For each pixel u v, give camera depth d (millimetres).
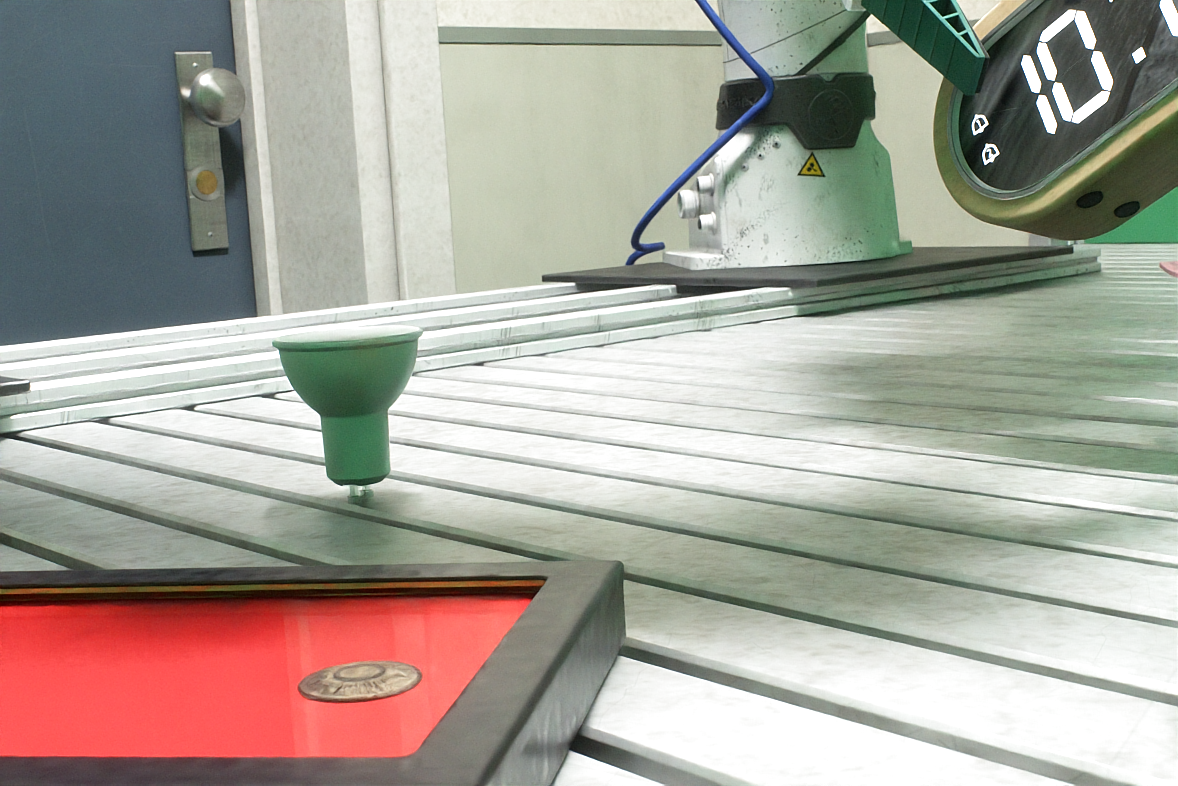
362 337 535
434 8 1659
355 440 546
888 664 345
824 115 1222
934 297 1206
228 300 1764
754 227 1240
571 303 1134
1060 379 746
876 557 438
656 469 584
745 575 427
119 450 703
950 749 307
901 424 658
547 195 1789
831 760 292
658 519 502
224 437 722
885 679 336
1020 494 509
